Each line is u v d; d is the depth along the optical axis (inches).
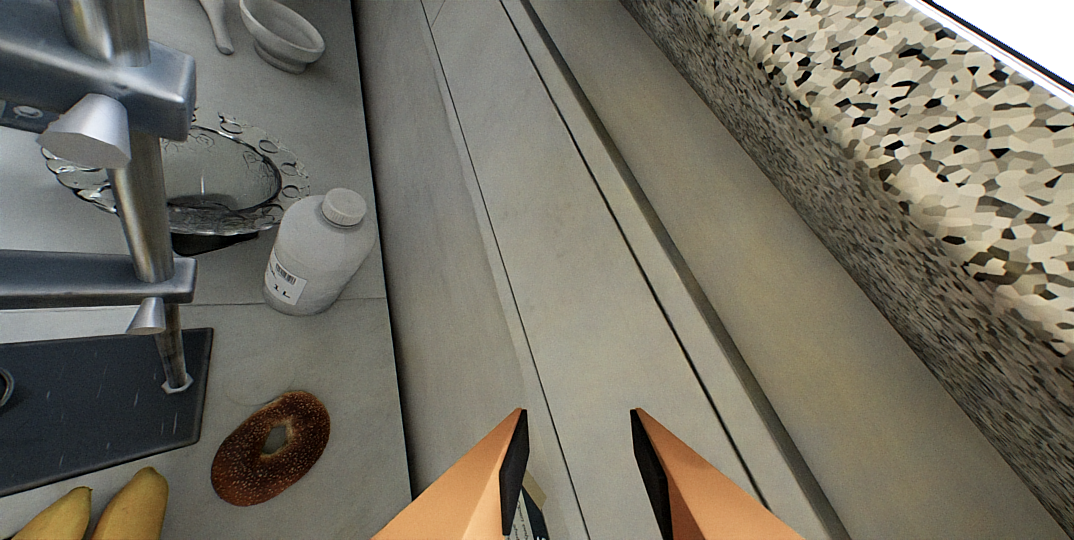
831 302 5.83
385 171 24.16
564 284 8.32
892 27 2.54
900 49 2.50
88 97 2.65
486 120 11.69
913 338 4.61
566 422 7.89
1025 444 3.38
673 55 7.40
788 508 4.79
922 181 2.36
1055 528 4.13
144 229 4.38
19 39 2.35
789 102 3.19
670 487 2.40
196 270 6.06
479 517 2.15
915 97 2.42
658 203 8.38
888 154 2.50
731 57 3.88
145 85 2.80
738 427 5.32
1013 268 2.06
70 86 2.60
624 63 9.52
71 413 9.54
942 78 2.34
